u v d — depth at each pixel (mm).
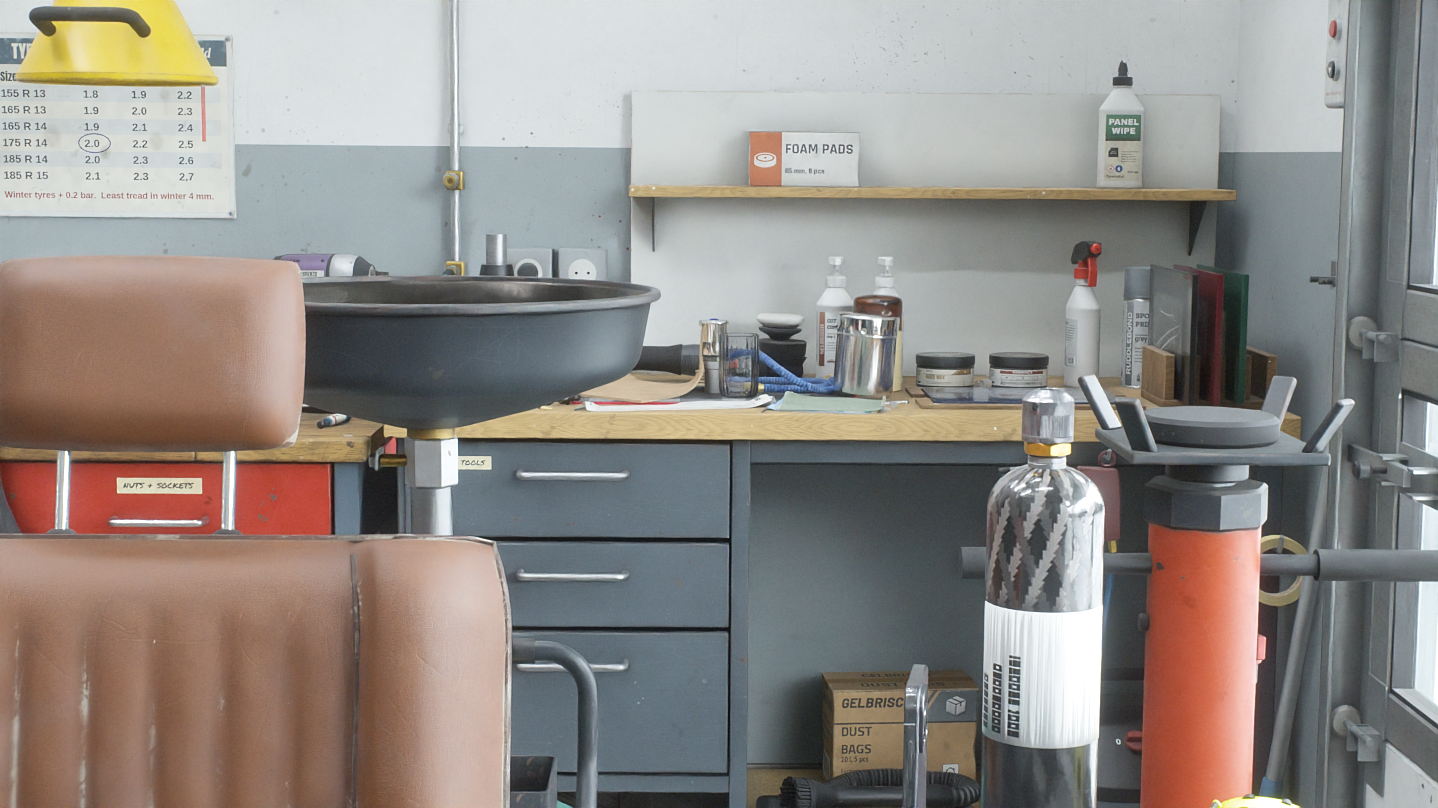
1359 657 2862
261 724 1467
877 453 3239
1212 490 1732
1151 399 3376
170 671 1471
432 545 1494
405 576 1462
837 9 3716
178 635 1473
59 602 1477
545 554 3234
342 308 1700
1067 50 3729
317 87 3721
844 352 3371
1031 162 3722
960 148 3718
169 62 3177
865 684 3703
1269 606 3270
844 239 3734
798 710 3865
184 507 3269
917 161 3719
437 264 3760
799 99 3704
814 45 3723
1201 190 3598
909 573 3838
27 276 1515
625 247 3761
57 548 1505
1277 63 3480
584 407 3226
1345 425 2824
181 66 3192
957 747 3697
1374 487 2809
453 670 1461
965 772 3704
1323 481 2919
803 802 3353
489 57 3718
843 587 3839
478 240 3756
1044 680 1210
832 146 3598
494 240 3525
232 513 1537
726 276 3739
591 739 2200
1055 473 1213
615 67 3723
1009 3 3718
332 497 3348
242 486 3267
